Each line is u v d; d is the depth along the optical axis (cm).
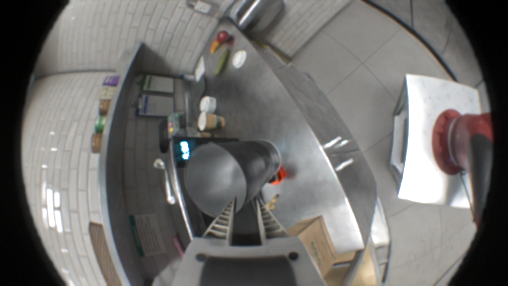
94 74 56.8
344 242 30.1
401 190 30.2
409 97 27.7
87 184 36.5
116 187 42.5
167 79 104.7
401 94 40.3
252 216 46.4
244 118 61.4
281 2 65.9
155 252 45.2
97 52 47.7
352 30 90.5
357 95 99.0
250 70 58.7
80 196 30.3
